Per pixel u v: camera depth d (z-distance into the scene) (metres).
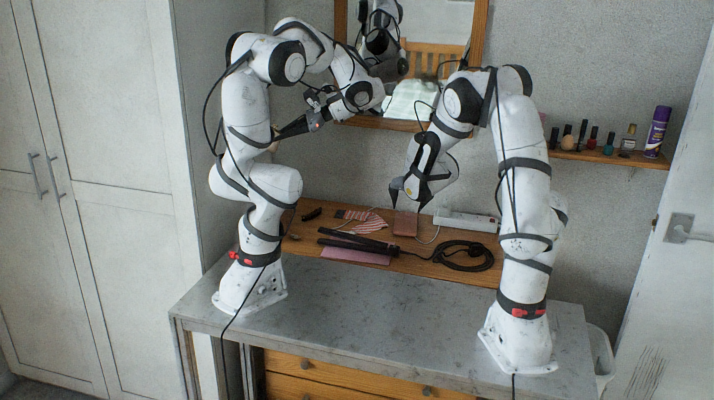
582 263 1.936
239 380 2.054
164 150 1.494
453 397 1.788
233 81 1.177
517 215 1.116
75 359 2.037
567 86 1.690
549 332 1.245
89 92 1.479
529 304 1.233
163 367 1.910
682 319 1.712
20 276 1.911
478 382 1.197
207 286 1.503
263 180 1.311
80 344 1.986
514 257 1.141
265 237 1.382
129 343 1.904
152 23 1.330
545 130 1.768
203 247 1.634
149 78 1.407
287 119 2.007
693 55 1.556
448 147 1.376
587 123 1.630
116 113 1.484
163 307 1.773
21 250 1.847
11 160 1.674
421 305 1.448
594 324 2.030
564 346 1.305
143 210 1.605
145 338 1.867
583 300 1.999
